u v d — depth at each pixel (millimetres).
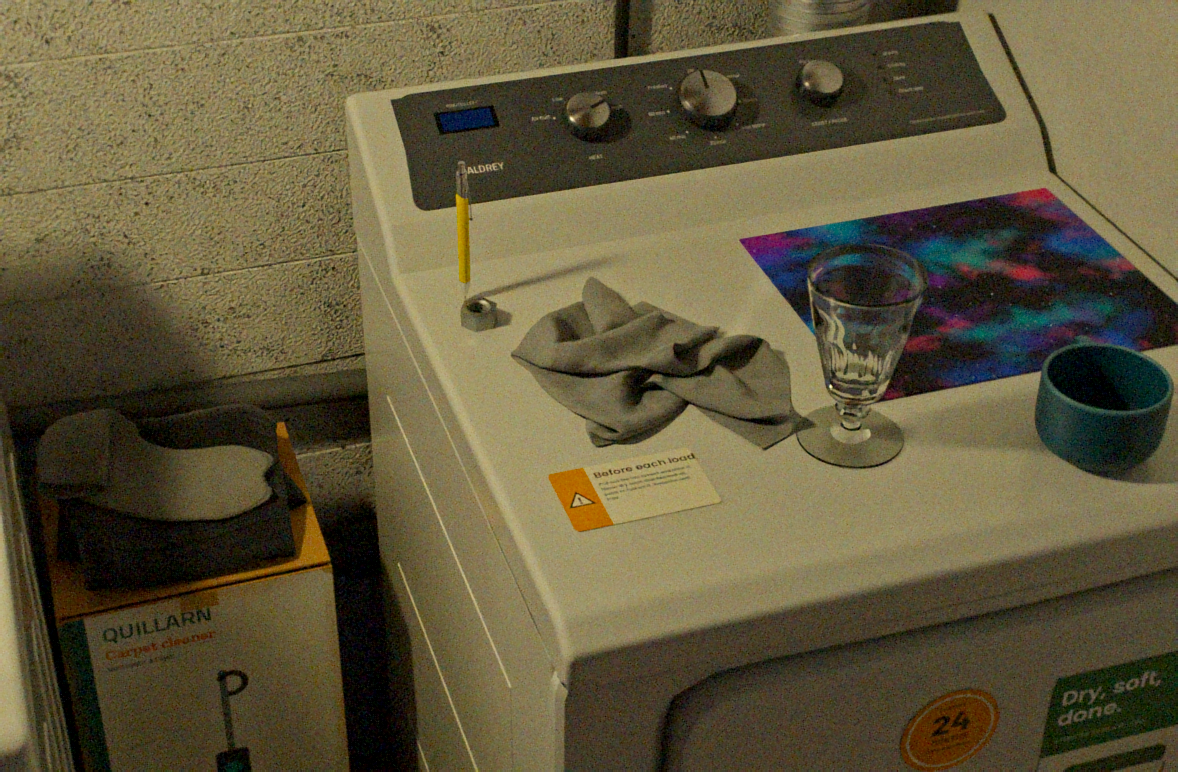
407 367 1720
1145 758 1593
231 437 1899
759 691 1391
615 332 1572
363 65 1913
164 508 1853
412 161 1742
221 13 1835
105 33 1809
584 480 1447
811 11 1932
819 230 1774
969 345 1610
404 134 1755
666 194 1779
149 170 1899
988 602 1433
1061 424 1440
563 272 1710
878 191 1837
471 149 1759
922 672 1439
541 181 1755
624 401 1519
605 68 1833
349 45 1896
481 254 1724
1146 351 1610
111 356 2002
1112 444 1428
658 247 1750
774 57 1875
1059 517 1423
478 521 1526
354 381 2081
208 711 1903
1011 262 1728
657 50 2017
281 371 2085
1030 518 1418
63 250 1917
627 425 1485
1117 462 1439
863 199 1831
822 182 1822
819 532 1399
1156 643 1513
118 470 1864
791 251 1741
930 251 1743
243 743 1943
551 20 1955
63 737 1729
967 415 1528
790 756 1442
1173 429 1515
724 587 1348
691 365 1558
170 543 1835
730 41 2041
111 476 1857
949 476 1459
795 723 1422
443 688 1833
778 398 1541
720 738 1403
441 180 1737
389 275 1714
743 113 1834
